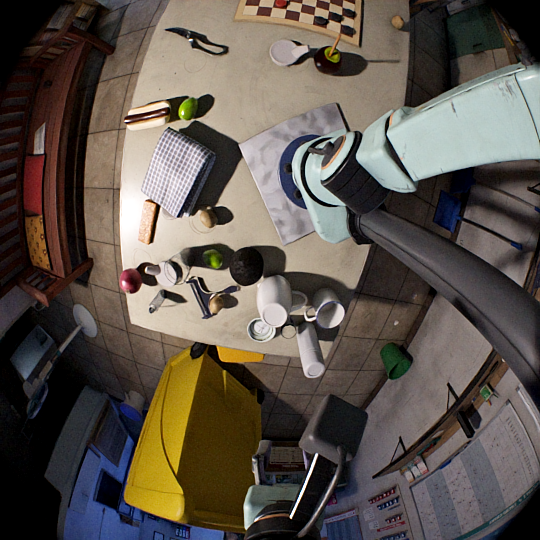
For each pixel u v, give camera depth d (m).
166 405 1.186
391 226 0.247
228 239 0.559
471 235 1.127
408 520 0.759
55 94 0.418
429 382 1.335
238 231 0.552
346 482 1.864
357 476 1.770
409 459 1.089
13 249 0.610
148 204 0.487
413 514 0.766
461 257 0.134
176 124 0.422
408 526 0.706
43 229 0.755
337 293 0.645
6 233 0.499
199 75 0.372
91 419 1.607
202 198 0.509
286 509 0.077
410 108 0.121
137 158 0.444
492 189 0.812
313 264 0.601
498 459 0.362
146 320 0.656
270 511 0.076
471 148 0.071
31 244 0.746
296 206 0.522
